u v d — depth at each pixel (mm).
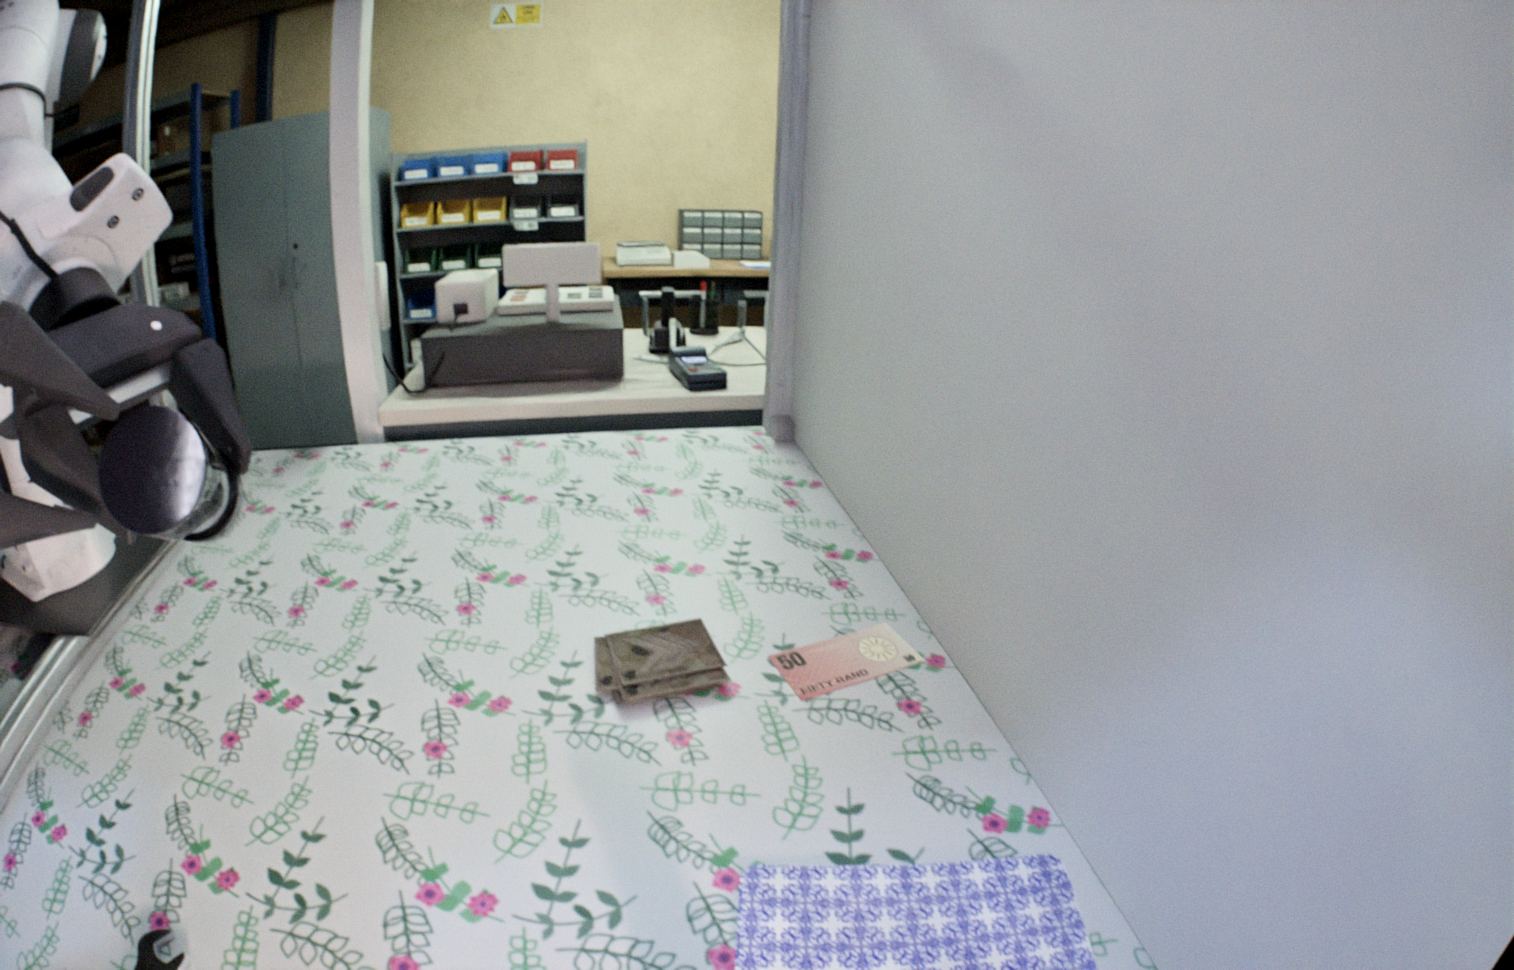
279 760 455
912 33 611
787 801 479
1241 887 257
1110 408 406
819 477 1038
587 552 811
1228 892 265
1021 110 458
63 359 178
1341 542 229
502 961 333
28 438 177
